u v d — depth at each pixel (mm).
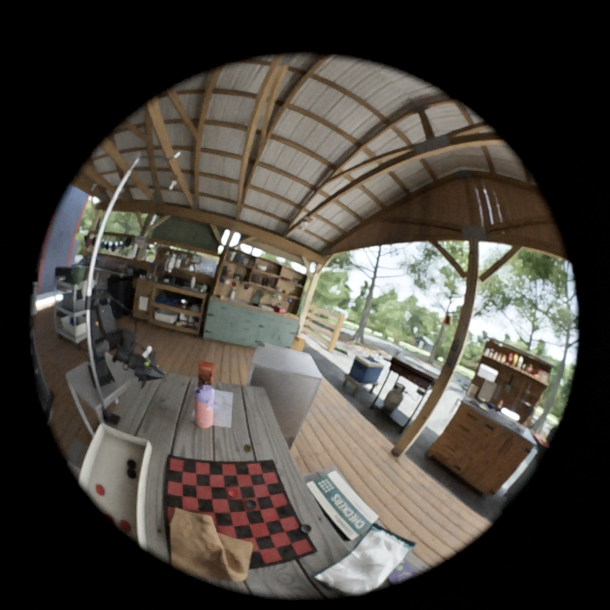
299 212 2736
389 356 8255
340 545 128
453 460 836
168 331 2458
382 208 2273
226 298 3065
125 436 190
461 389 5063
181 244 2520
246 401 699
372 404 2281
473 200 785
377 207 2337
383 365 2739
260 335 3268
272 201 2639
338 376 3340
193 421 444
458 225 1068
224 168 1709
